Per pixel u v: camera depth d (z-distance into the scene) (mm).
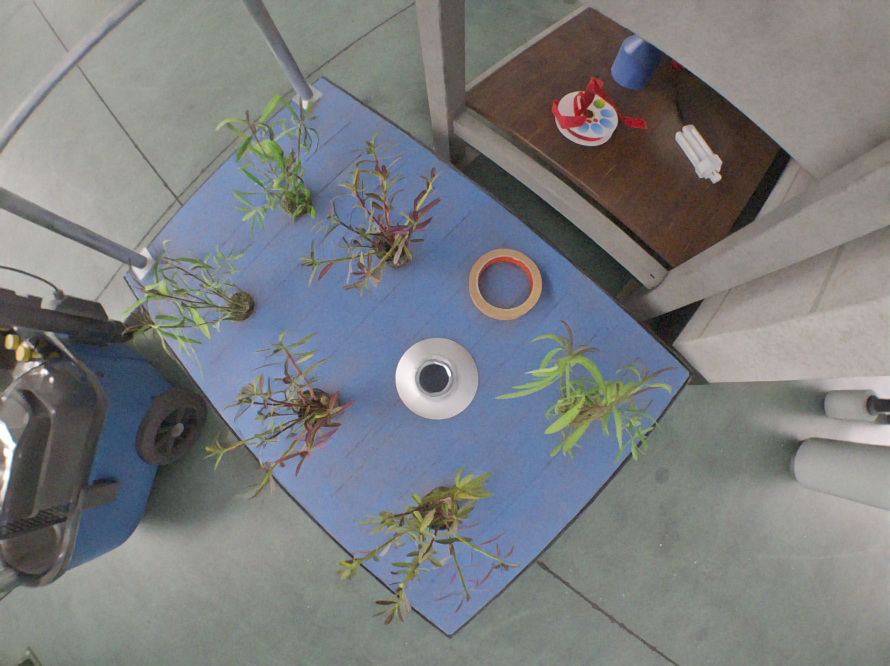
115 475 461
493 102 565
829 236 238
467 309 486
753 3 180
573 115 533
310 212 482
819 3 146
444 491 293
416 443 461
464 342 479
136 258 479
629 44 496
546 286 489
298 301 492
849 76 166
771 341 343
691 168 543
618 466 455
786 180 541
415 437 462
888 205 177
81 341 478
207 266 436
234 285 459
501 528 442
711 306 503
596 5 275
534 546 438
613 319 481
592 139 544
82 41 237
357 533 444
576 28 595
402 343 480
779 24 178
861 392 543
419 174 518
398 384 467
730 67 236
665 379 467
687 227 527
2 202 260
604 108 535
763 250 313
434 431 463
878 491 402
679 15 230
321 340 483
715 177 510
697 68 260
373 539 443
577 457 455
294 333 485
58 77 239
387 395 471
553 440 459
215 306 420
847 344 253
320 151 529
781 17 173
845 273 255
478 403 467
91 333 484
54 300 416
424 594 430
